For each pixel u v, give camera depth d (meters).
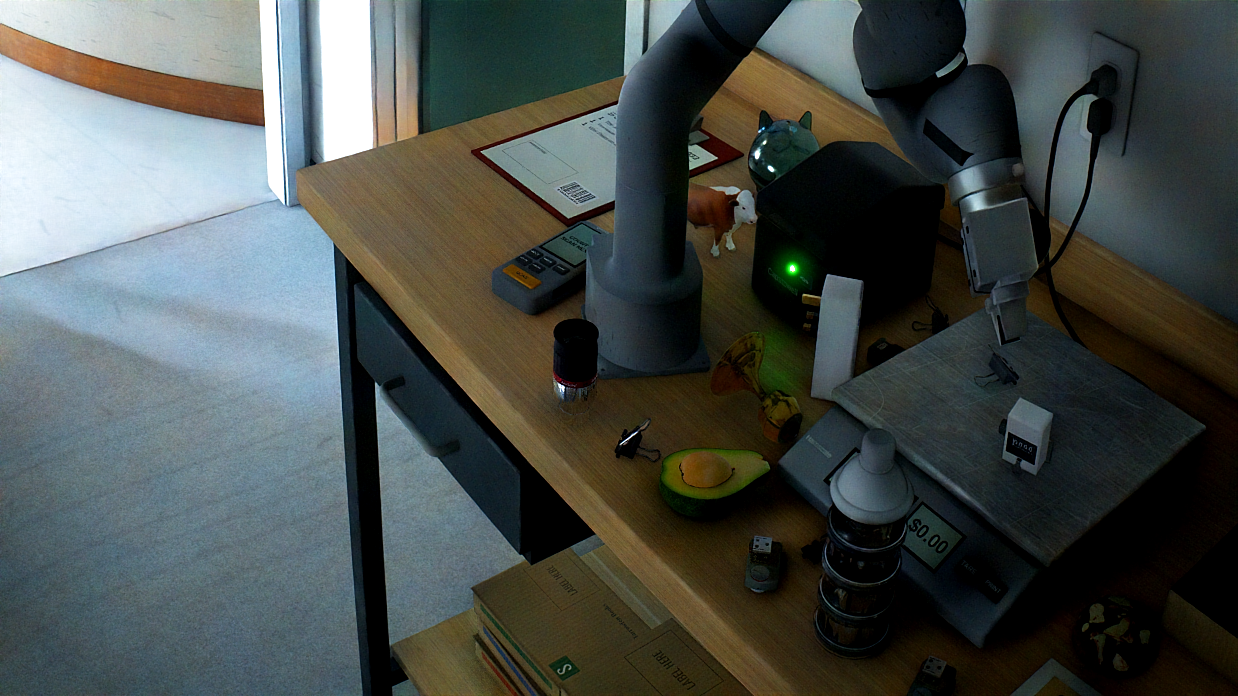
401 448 2.834
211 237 3.531
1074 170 1.622
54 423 2.783
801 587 1.181
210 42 4.076
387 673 2.071
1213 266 1.458
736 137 1.977
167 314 3.201
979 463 1.233
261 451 2.785
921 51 1.265
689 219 1.684
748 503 1.285
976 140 1.256
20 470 2.628
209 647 2.273
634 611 2.213
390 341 1.716
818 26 1.982
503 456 1.501
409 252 1.666
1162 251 1.520
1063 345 1.405
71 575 2.381
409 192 1.797
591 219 1.757
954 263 1.685
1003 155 1.250
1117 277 1.541
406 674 2.077
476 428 1.546
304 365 3.069
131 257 3.412
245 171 3.860
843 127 1.914
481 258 1.663
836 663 1.097
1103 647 1.069
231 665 2.242
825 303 1.403
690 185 1.686
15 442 2.706
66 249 3.415
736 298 1.606
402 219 1.734
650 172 1.422
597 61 3.646
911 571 1.165
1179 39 1.468
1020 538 1.140
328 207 1.753
